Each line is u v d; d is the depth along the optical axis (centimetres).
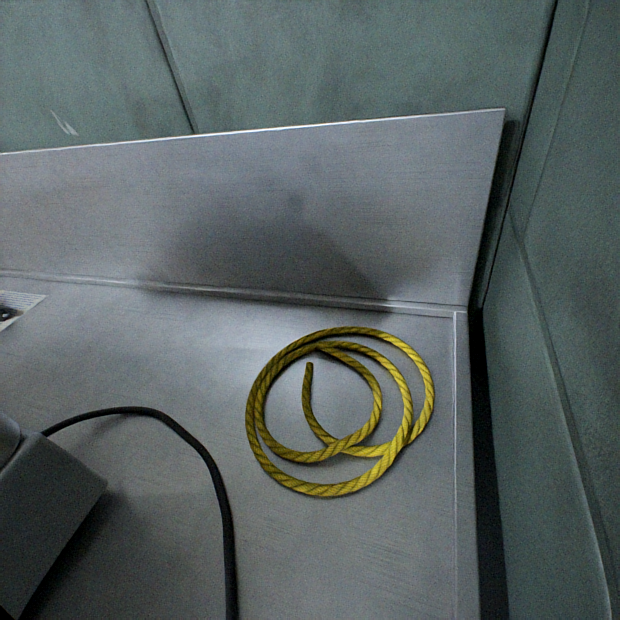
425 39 24.5
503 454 24.5
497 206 31.3
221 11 27.0
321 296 41.8
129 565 23.6
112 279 52.7
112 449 30.9
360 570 21.6
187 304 46.6
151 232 43.4
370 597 20.5
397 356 34.4
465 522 21.7
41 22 31.6
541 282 19.5
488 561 26.3
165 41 29.9
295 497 25.5
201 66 30.3
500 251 32.3
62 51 33.0
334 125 28.0
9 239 54.4
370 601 20.4
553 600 14.3
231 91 31.0
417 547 22.0
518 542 19.6
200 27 28.2
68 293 53.7
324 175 31.2
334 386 32.7
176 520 25.4
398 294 38.4
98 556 24.3
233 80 30.3
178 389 35.2
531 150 24.2
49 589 23.1
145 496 27.2
